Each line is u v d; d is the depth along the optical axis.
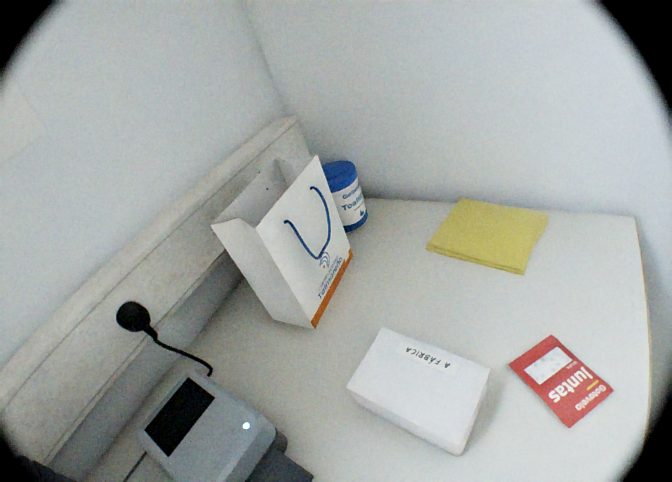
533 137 0.464
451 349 0.397
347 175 0.556
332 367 0.429
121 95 0.394
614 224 0.448
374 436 0.350
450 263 0.497
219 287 0.580
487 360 0.372
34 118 0.314
